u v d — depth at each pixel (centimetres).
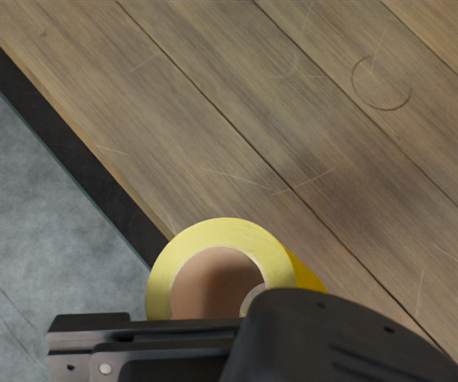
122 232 130.9
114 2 66.7
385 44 69.9
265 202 60.8
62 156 135.1
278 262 27.7
